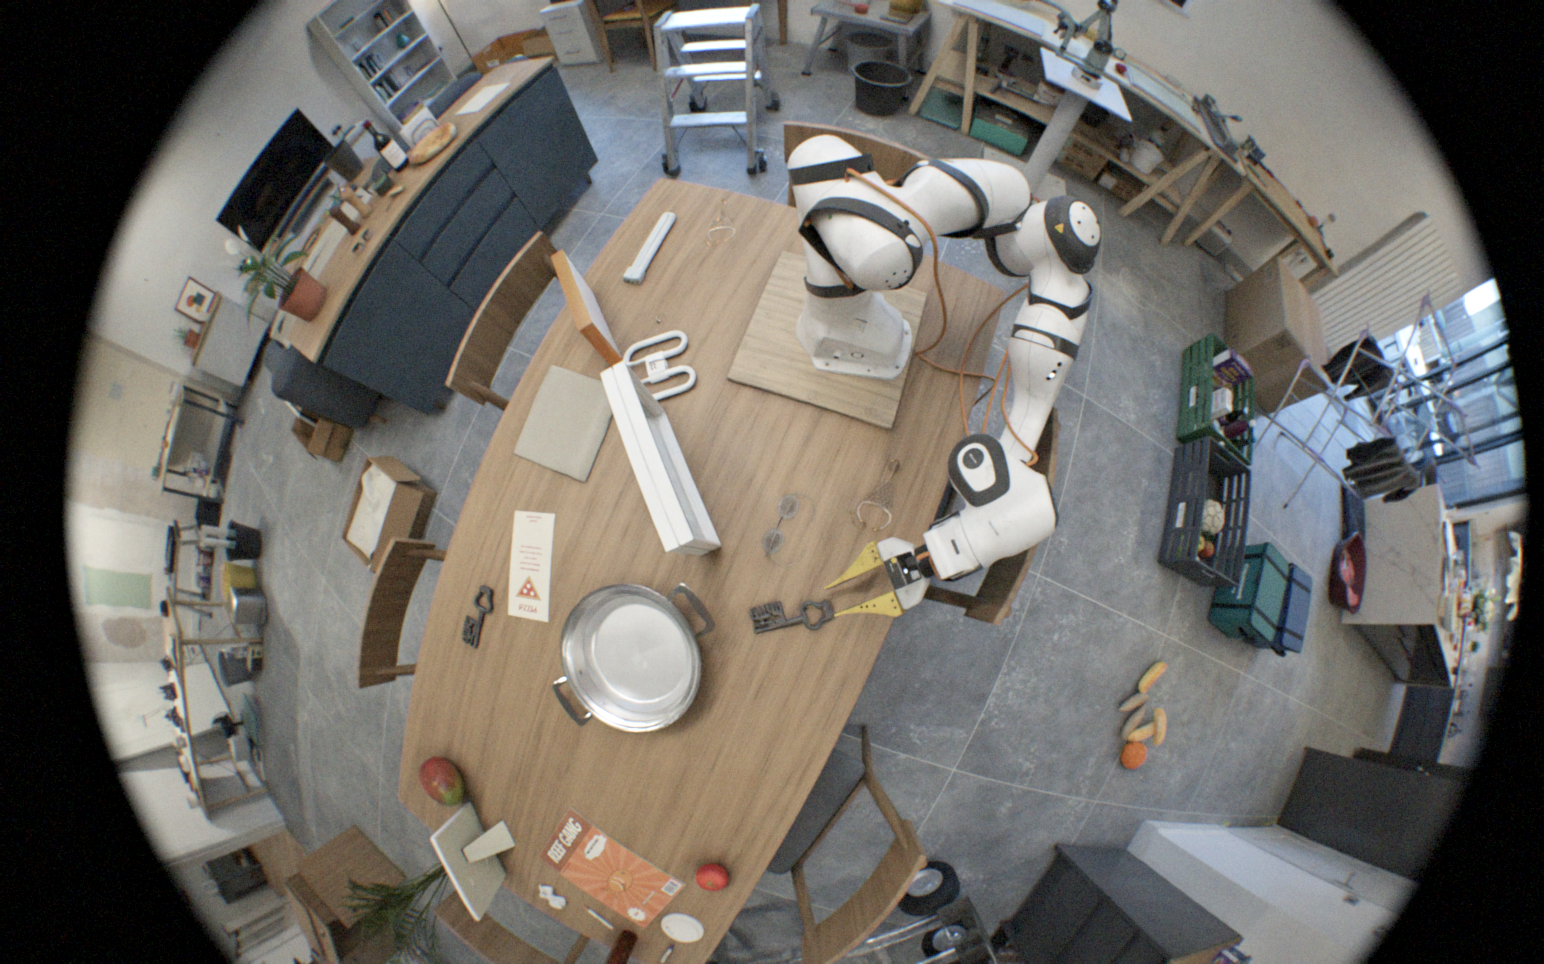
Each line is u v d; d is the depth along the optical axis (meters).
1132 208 1.684
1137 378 1.624
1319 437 1.606
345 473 1.563
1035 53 1.471
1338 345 1.509
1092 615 1.472
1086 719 1.408
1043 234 0.496
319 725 1.338
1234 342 1.580
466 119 0.952
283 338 0.884
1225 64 0.733
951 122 1.833
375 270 0.913
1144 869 1.069
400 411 1.607
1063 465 1.561
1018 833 1.336
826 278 0.591
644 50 2.044
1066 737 1.399
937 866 1.253
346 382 1.236
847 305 0.641
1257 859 0.777
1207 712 1.383
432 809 0.668
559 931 1.230
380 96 1.534
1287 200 1.036
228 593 1.150
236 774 0.981
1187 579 1.486
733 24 1.078
